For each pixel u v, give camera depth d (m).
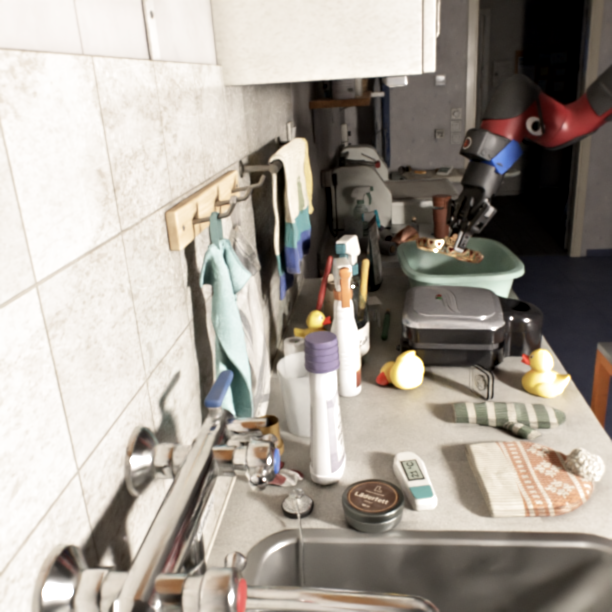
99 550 0.501
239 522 0.853
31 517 0.405
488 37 7.326
